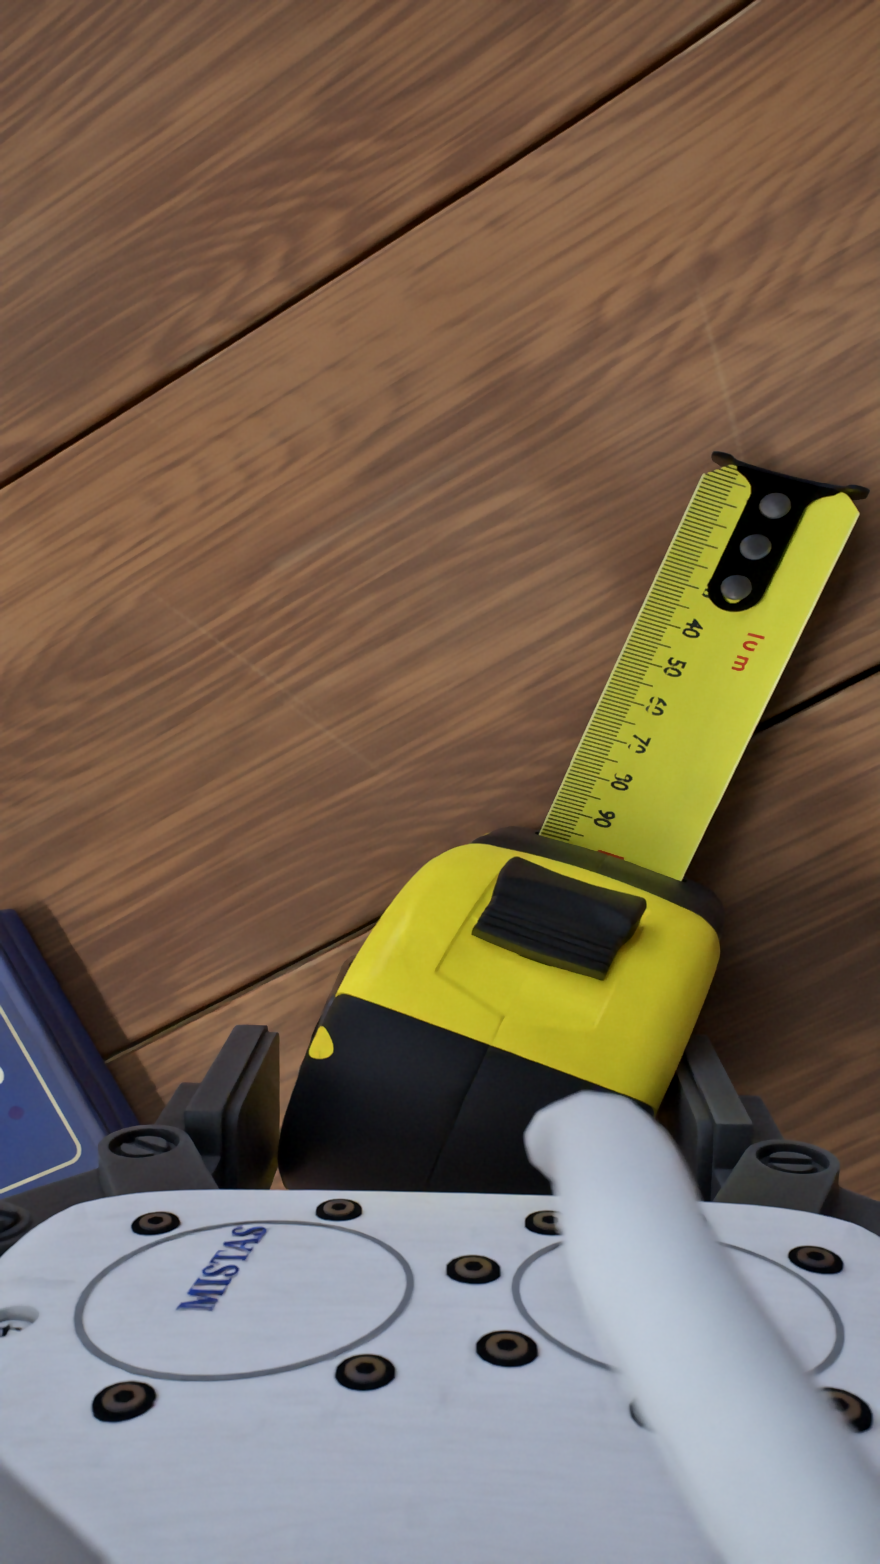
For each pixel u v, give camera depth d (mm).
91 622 298
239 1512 93
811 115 262
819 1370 112
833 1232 141
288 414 287
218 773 292
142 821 297
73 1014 298
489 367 277
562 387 274
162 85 292
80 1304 122
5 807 304
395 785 283
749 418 266
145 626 295
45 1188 172
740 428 266
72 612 299
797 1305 124
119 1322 119
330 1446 99
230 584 291
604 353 272
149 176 293
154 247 293
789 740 265
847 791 263
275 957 290
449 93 278
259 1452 99
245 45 288
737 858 268
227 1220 140
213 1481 96
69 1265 131
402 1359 111
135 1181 164
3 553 303
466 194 282
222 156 289
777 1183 165
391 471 282
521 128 275
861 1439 104
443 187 279
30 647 302
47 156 298
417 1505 93
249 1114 192
